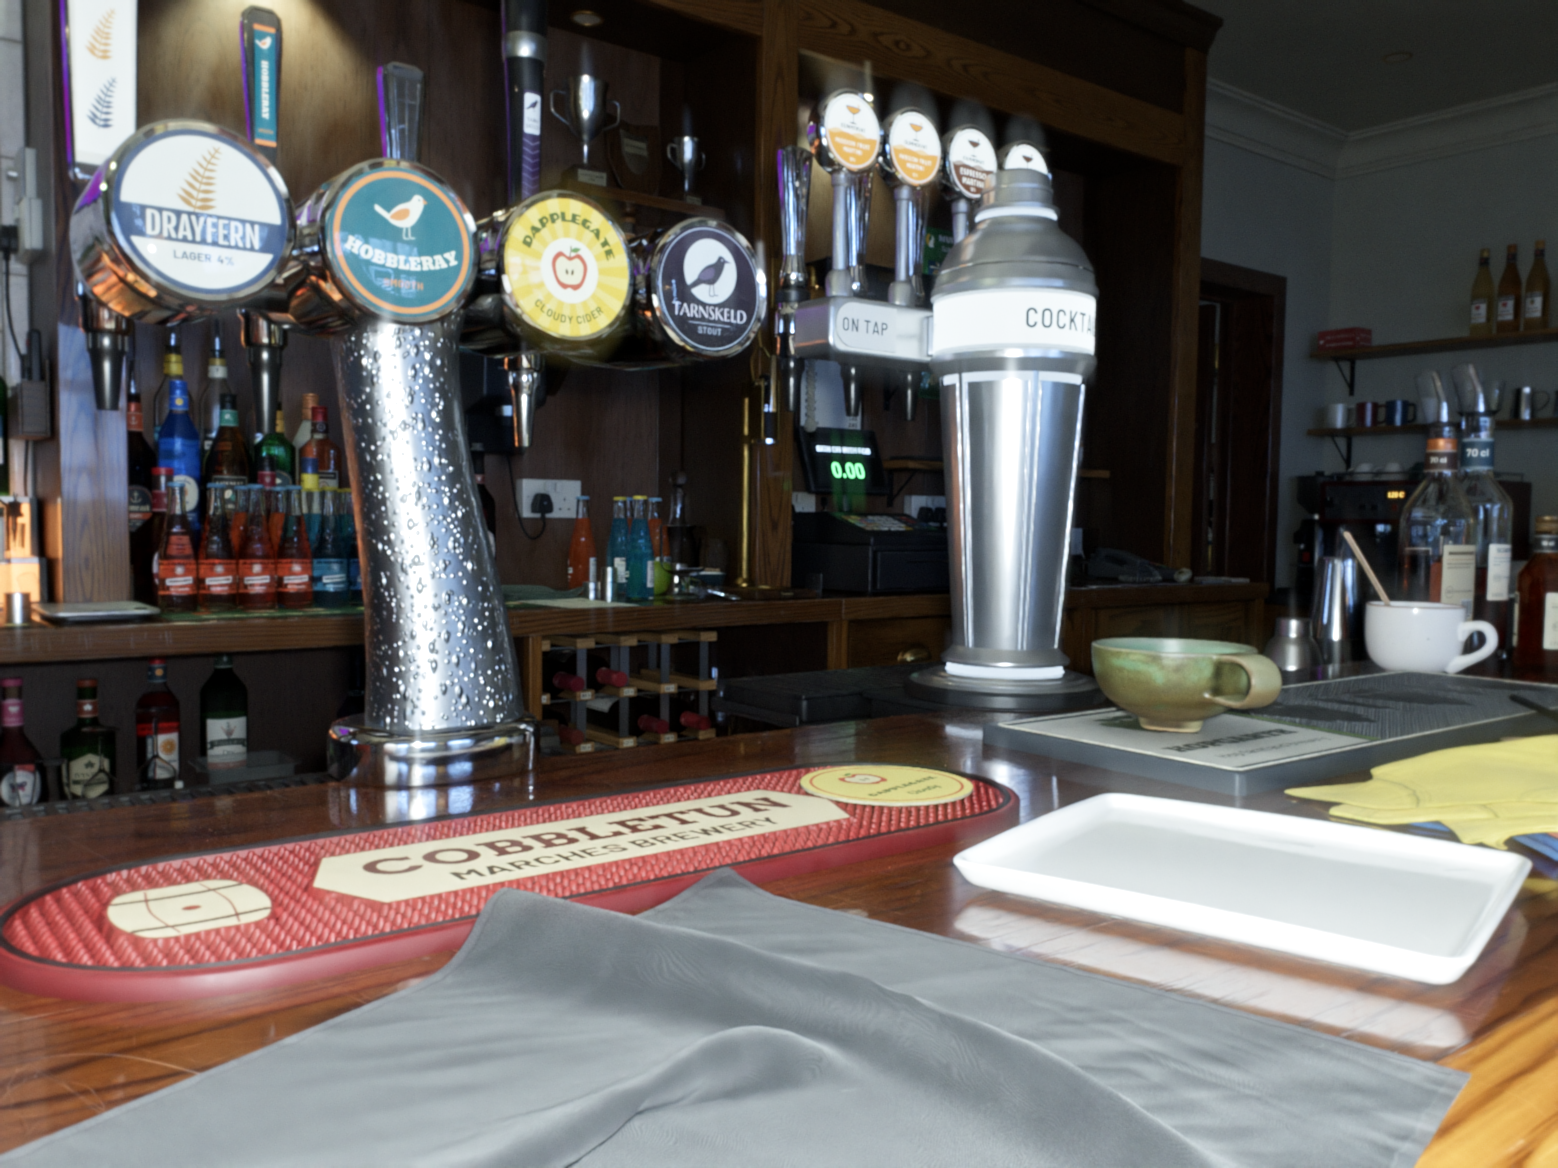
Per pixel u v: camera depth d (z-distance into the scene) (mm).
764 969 364
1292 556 4931
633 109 2935
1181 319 3765
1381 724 897
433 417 714
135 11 786
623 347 797
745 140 2831
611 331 792
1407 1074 350
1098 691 1055
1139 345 3877
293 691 2581
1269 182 4682
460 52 2669
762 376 2633
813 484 2956
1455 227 4600
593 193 2681
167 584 1995
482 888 492
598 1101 299
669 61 2985
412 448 707
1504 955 453
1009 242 1023
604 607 2291
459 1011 384
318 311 672
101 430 2008
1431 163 4662
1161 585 3385
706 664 2603
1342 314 4949
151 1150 299
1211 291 4642
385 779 698
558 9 2697
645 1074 312
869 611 2691
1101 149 3653
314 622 1968
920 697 1065
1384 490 4418
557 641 2456
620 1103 300
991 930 472
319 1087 333
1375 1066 355
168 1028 372
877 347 1087
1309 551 4774
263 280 607
